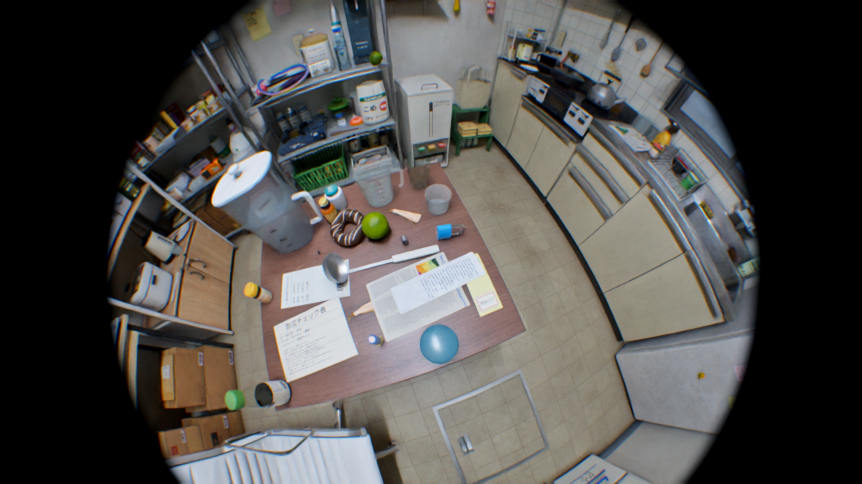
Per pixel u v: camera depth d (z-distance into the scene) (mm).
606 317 1137
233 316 1098
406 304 463
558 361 1043
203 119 523
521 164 1516
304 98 980
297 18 516
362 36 675
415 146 1326
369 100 913
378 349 424
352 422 911
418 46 926
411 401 971
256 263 1262
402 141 1548
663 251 643
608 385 962
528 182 1563
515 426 910
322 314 448
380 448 862
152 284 520
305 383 386
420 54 984
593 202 997
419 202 576
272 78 666
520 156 1484
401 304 462
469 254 511
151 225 684
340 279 475
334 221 510
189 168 749
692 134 496
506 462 828
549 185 1313
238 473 324
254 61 603
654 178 571
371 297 465
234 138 778
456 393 990
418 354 422
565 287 1220
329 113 1166
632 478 449
